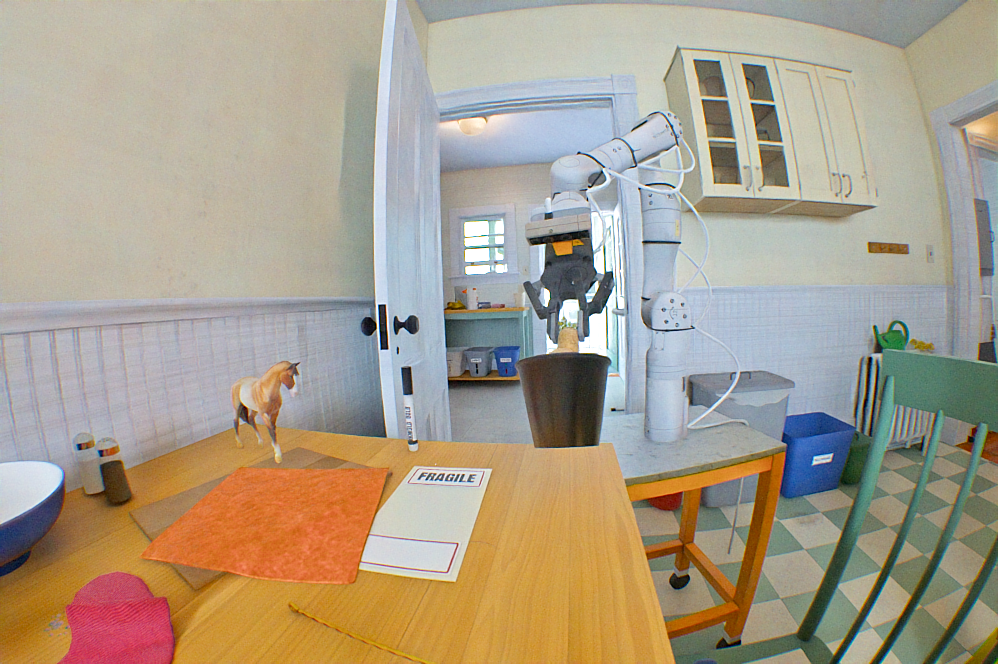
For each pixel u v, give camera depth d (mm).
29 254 263
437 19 1814
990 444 1178
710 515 1424
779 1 1410
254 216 755
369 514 374
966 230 1271
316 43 900
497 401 3654
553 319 496
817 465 1371
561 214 528
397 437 965
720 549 1179
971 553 623
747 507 1424
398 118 1026
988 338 1405
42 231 280
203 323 609
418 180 1353
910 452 1468
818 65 1279
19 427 235
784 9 1462
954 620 157
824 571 896
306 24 835
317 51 913
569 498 413
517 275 4607
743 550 1140
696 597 958
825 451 1357
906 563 758
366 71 1223
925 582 217
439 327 1792
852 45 1473
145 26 371
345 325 1159
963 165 1234
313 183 980
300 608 221
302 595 236
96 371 374
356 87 1167
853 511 361
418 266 1359
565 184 636
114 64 339
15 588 107
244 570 247
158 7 381
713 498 1479
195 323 589
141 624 137
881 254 1564
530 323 4633
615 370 4910
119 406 410
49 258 296
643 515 1512
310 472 462
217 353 643
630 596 243
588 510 383
